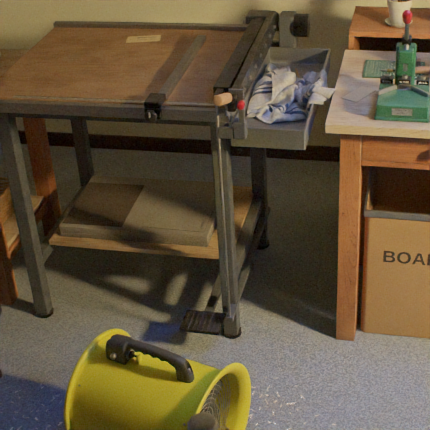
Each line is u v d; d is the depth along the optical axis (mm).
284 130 2500
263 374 2840
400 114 2476
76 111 2600
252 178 3308
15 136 2800
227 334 3005
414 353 2880
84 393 2329
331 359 2882
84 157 3436
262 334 3015
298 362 2880
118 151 4275
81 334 3074
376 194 3093
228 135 2505
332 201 3747
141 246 3068
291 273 3313
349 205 2674
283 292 3214
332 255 3399
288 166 4038
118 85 2687
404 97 2510
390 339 2949
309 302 3153
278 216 3669
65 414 2336
